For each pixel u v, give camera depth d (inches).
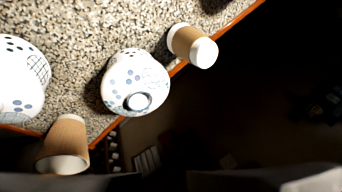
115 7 6.69
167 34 8.79
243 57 49.12
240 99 42.36
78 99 9.53
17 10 4.51
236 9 10.07
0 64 3.47
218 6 9.28
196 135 44.46
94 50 7.78
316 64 32.60
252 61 46.10
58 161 8.89
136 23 7.86
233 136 38.20
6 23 4.55
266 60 43.03
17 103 4.46
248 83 43.25
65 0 5.33
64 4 5.42
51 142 7.27
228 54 53.97
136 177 2.82
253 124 36.49
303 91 32.05
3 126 7.43
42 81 5.63
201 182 2.25
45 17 5.34
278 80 37.69
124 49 7.96
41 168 7.31
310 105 26.70
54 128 8.36
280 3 45.44
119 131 68.07
